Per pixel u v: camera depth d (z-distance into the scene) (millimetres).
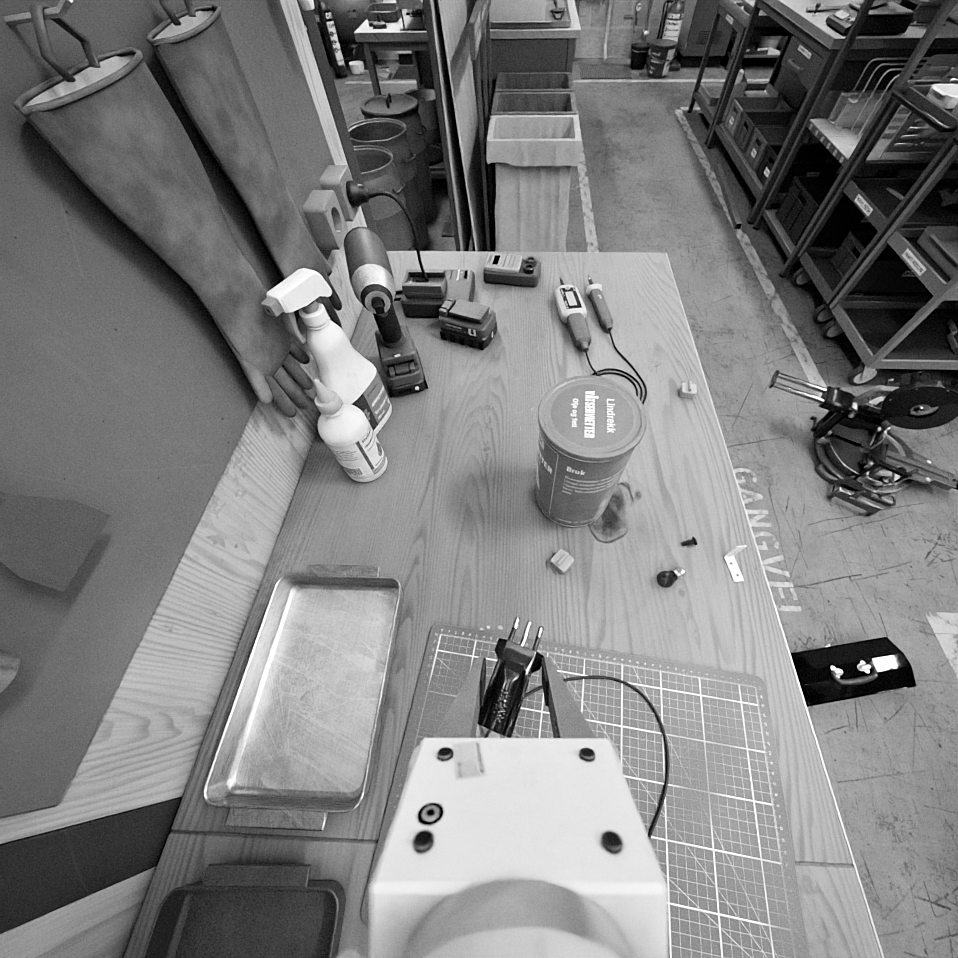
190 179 367
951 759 1182
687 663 511
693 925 386
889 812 1120
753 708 481
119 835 378
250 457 549
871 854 1075
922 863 1064
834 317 2078
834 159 2584
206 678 481
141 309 374
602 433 450
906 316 1999
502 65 2315
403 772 452
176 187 353
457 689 495
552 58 2283
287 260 541
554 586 565
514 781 132
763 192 2633
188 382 428
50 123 269
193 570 458
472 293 888
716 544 595
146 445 382
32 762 298
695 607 547
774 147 2692
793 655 1268
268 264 556
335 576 541
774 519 1601
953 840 1088
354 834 427
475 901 92
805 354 2101
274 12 556
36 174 292
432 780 132
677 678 499
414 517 626
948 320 1979
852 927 386
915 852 1076
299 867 388
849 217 2266
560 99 2125
